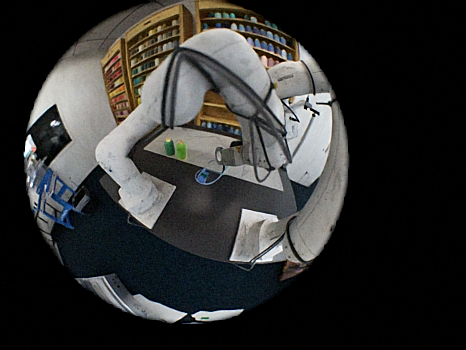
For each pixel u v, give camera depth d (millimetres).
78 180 1051
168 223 276
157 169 466
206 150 569
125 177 196
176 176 432
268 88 52
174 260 573
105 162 141
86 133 1094
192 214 301
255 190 346
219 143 627
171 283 344
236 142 258
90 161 1333
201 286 310
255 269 321
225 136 704
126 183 208
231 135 723
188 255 619
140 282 286
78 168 1044
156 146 619
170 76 59
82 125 947
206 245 214
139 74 762
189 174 438
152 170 461
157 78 60
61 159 613
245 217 258
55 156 462
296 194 855
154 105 76
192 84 66
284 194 292
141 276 357
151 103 75
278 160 124
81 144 1040
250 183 378
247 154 206
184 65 53
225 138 680
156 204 318
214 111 919
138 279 313
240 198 330
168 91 66
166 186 379
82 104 764
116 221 824
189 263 547
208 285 311
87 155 1234
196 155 536
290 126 129
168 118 90
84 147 1126
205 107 932
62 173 645
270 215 235
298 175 899
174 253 635
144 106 82
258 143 117
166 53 521
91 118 1093
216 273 422
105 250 471
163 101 67
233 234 229
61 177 615
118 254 499
